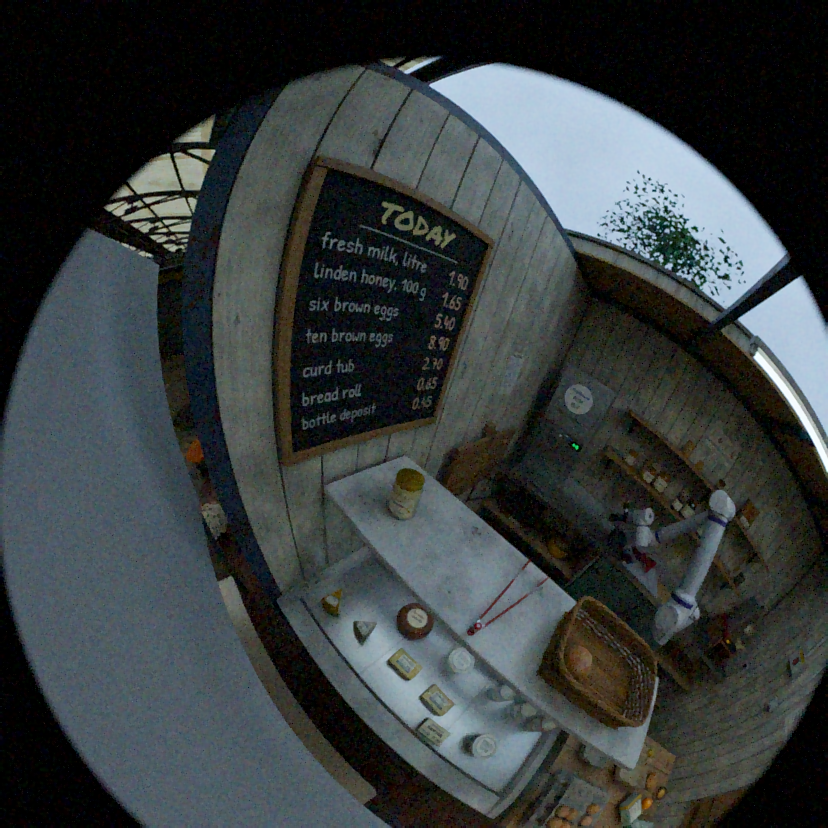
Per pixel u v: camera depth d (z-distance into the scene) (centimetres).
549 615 51.5
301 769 25.8
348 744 90.2
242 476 43.0
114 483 15.2
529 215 40.2
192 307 17.3
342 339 40.3
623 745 25.7
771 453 46.1
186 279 13.5
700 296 68.3
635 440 128.1
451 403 84.1
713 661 73.0
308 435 49.4
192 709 13.1
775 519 47.9
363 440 62.4
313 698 105.0
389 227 27.6
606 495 156.0
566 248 60.7
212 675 24.5
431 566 54.3
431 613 47.5
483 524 68.5
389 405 62.0
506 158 19.9
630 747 24.7
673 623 69.7
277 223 16.8
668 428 107.6
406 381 60.5
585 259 69.7
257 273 21.3
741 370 41.0
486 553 61.1
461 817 61.8
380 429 64.8
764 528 57.4
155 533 27.2
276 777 16.6
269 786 13.2
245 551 54.4
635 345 103.5
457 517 67.8
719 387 69.0
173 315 346.3
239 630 100.7
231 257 16.4
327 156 9.8
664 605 79.0
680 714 79.3
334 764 67.6
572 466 149.1
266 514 54.1
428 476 77.5
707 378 74.0
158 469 36.4
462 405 90.4
